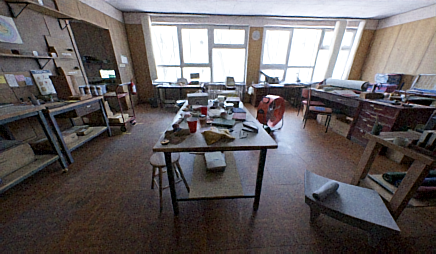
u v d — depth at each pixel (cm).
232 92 314.2
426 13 383.2
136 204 146.8
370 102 239.6
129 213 137.7
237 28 484.1
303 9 411.3
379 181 144.3
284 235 120.6
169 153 111.1
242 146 105.8
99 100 259.8
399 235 121.2
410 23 415.0
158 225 127.5
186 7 403.5
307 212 139.9
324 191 124.3
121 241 115.7
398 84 443.8
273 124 322.1
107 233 121.1
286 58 528.6
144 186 168.8
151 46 468.9
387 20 467.6
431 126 129.3
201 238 118.1
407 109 202.3
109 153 232.2
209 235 120.2
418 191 125.5
